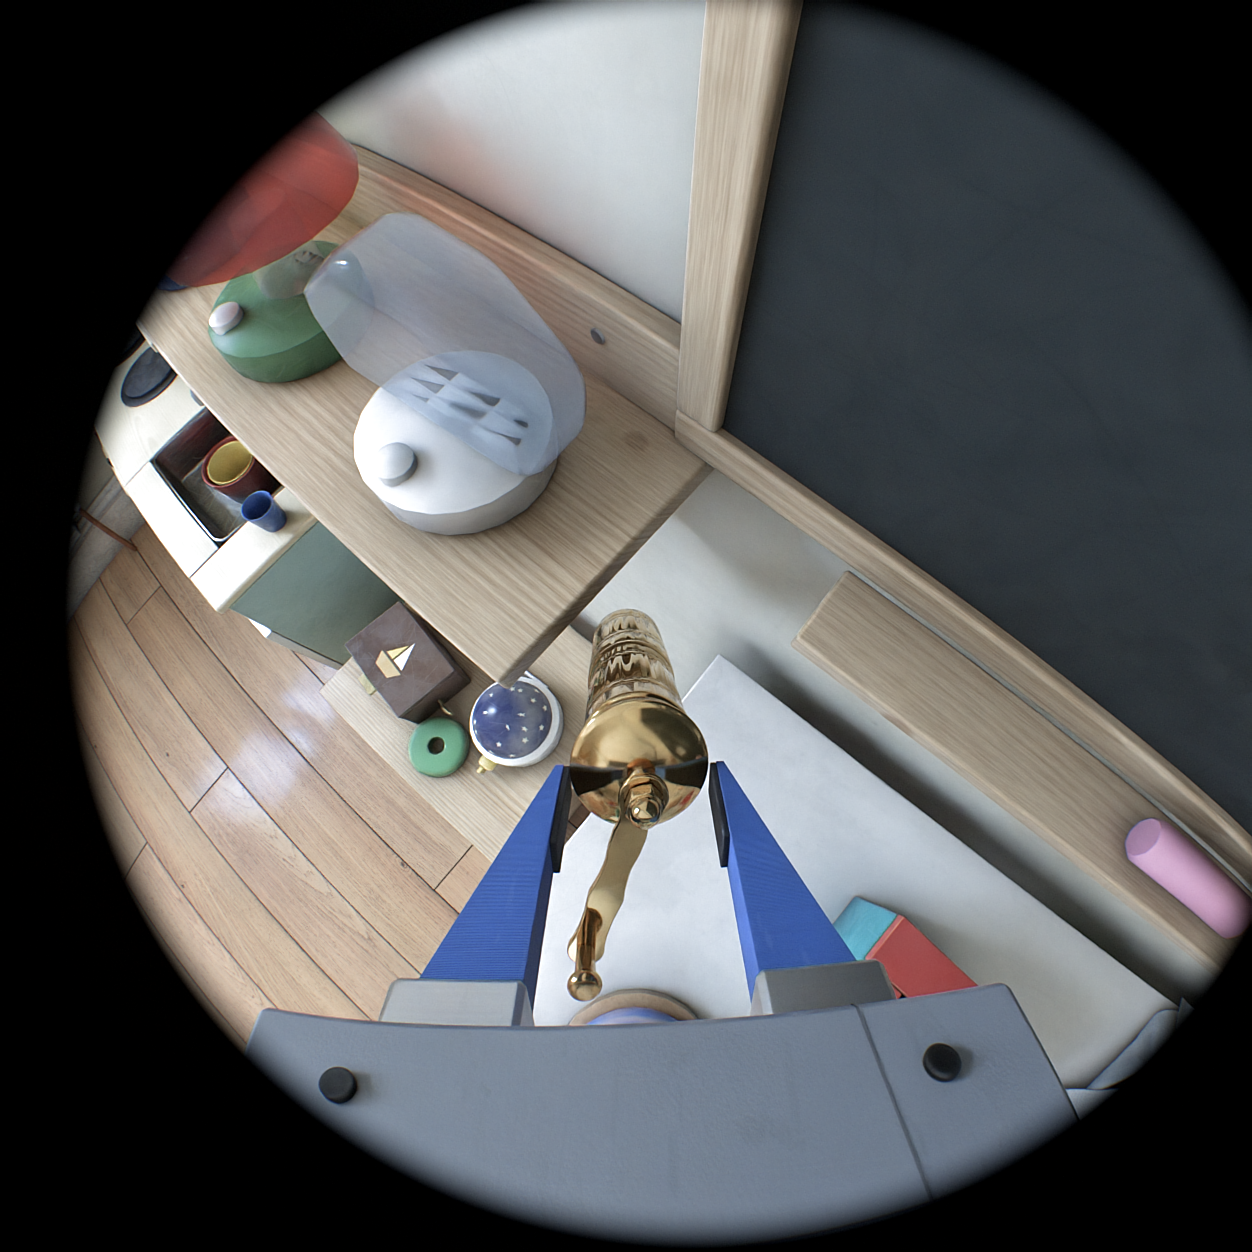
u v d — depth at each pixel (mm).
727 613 437
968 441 157
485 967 106
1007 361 130
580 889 376
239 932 964
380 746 779
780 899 127
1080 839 208
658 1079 76
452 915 1023
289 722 1112
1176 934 198
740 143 122
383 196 248
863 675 224
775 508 241
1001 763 216
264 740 1094
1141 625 162
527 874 130
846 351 161
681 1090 75
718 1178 63
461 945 111
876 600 235
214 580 656
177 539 669
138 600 1162
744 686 433
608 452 249
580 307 225
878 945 305
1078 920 452
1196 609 143
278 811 1051
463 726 798
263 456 235
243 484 725
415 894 1029
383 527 229
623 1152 66
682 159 155
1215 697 160
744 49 102
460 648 215
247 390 247
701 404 218
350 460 238
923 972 300
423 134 213
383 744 780
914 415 163
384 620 761
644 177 168
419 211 240
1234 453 106
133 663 1113
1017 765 217
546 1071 76
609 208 189
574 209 200
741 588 380
